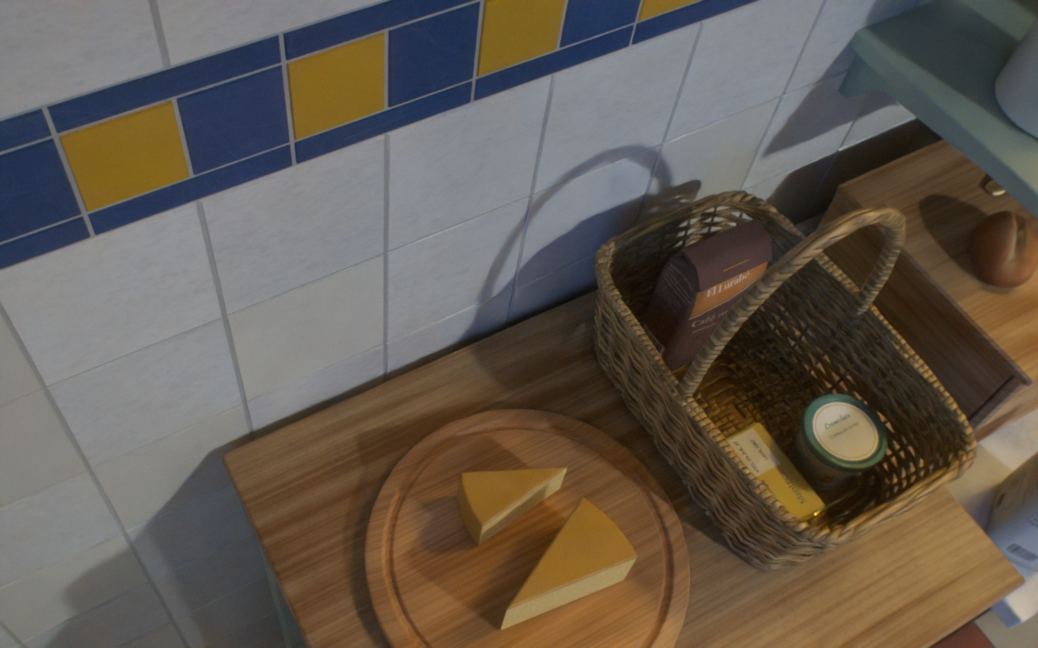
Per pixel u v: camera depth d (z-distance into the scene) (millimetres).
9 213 638
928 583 945
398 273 920
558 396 1040
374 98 725
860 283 1158
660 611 901
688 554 949
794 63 986
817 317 1016
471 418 1001
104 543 1034
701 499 958
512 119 827
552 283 1089
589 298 1113
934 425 921
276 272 826
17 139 598
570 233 1024
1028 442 1196
